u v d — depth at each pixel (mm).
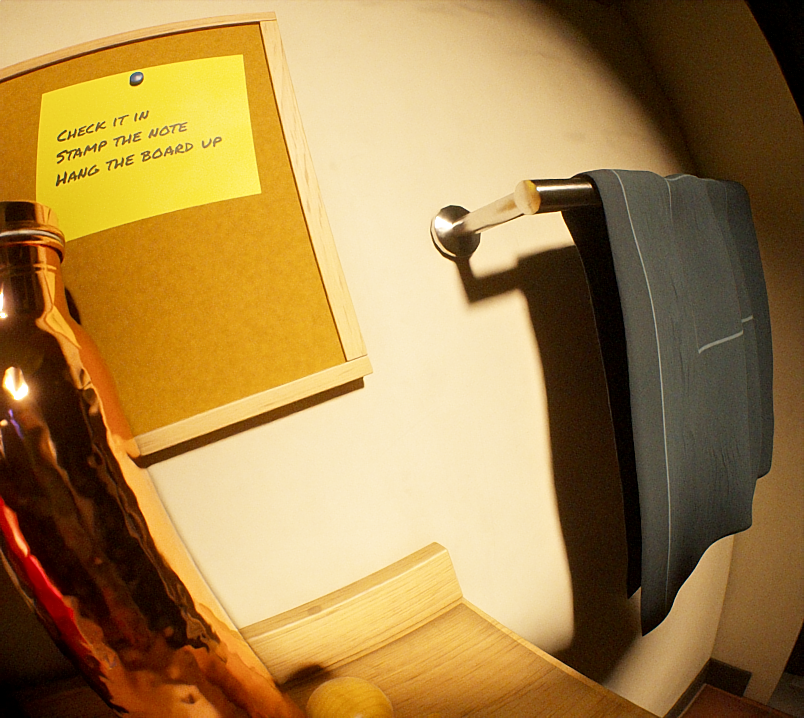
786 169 351
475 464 270
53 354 92
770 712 429
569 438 313
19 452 75
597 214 253
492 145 285
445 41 270
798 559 433
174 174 173
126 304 164
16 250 86
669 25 391
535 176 304
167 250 174
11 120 121
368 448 236
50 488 81
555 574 310
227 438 199
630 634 388
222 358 187
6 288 83
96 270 156
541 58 324
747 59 323
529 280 295
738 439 288
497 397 279
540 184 188
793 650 492
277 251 200
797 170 336
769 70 304
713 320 278
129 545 98
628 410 264
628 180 222
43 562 74
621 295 214
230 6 190
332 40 226
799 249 375
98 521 91
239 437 202
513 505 286
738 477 291
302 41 216
